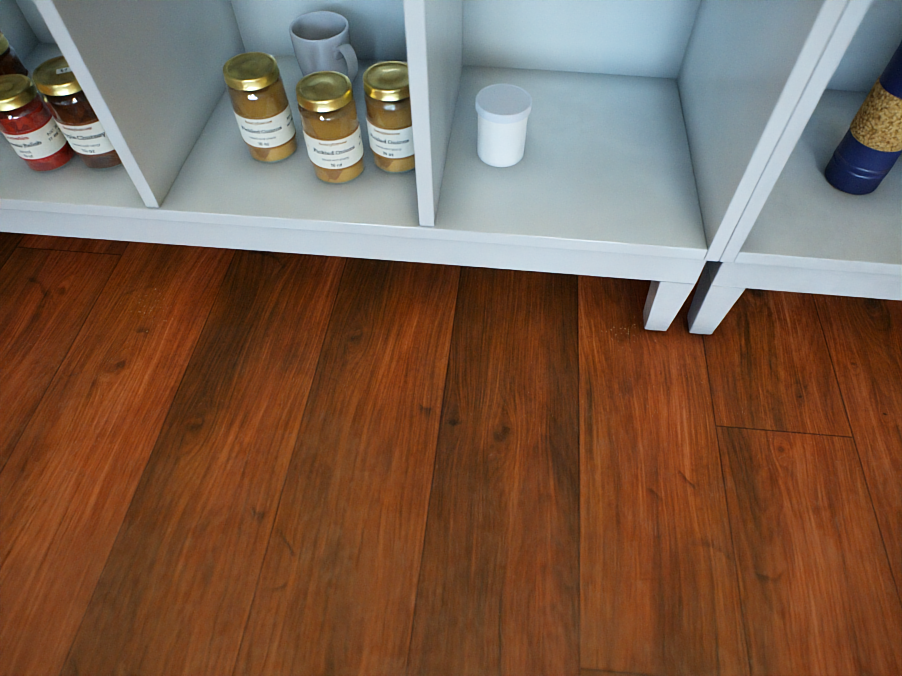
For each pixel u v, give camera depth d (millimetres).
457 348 914
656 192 817
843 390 875
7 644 679
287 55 1003
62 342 916
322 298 967
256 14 952
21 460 806
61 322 937
